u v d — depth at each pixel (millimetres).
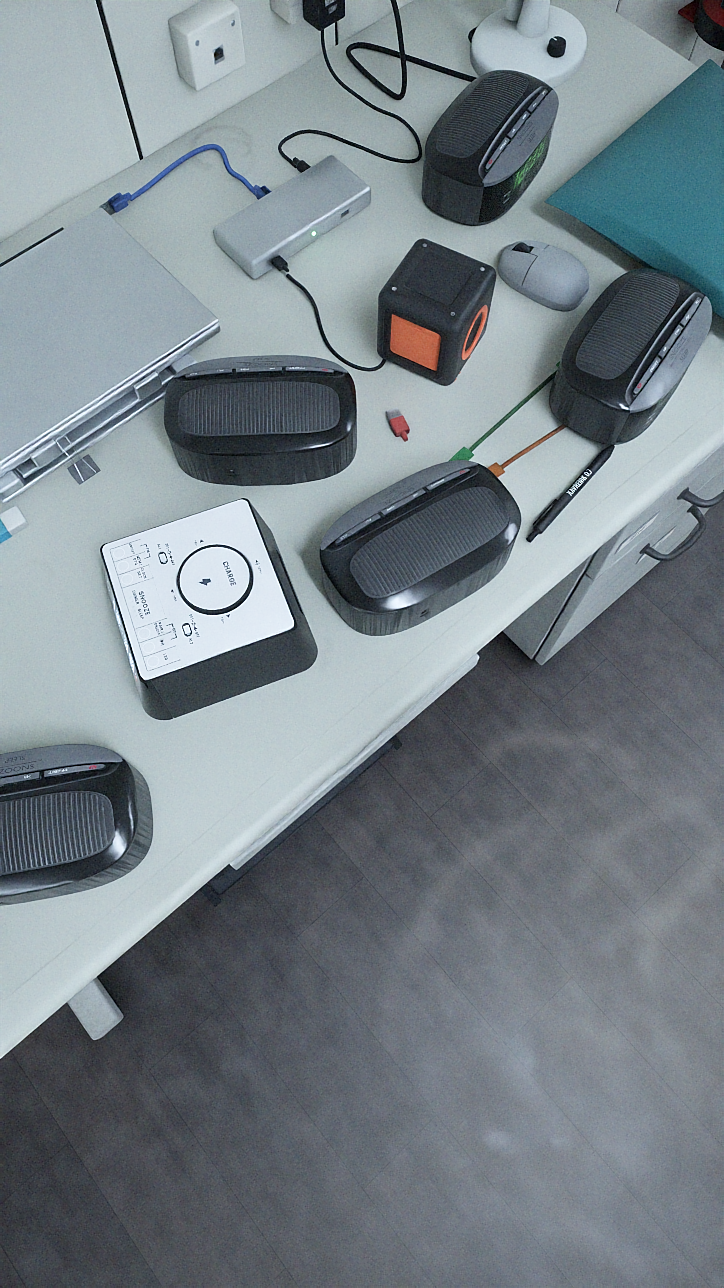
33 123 840
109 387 784
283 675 704
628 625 1533
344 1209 1205
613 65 999
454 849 1389
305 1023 1295
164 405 754
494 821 1405
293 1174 1221
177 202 924
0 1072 1273
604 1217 1199
